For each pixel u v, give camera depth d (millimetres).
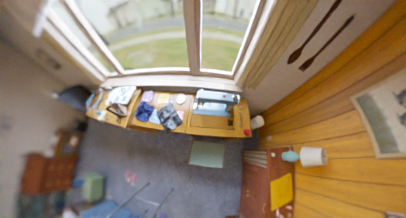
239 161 1216
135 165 1070
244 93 932
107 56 531
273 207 378
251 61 507
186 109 765
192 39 495
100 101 698
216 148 877
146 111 731
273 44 342
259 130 1370
